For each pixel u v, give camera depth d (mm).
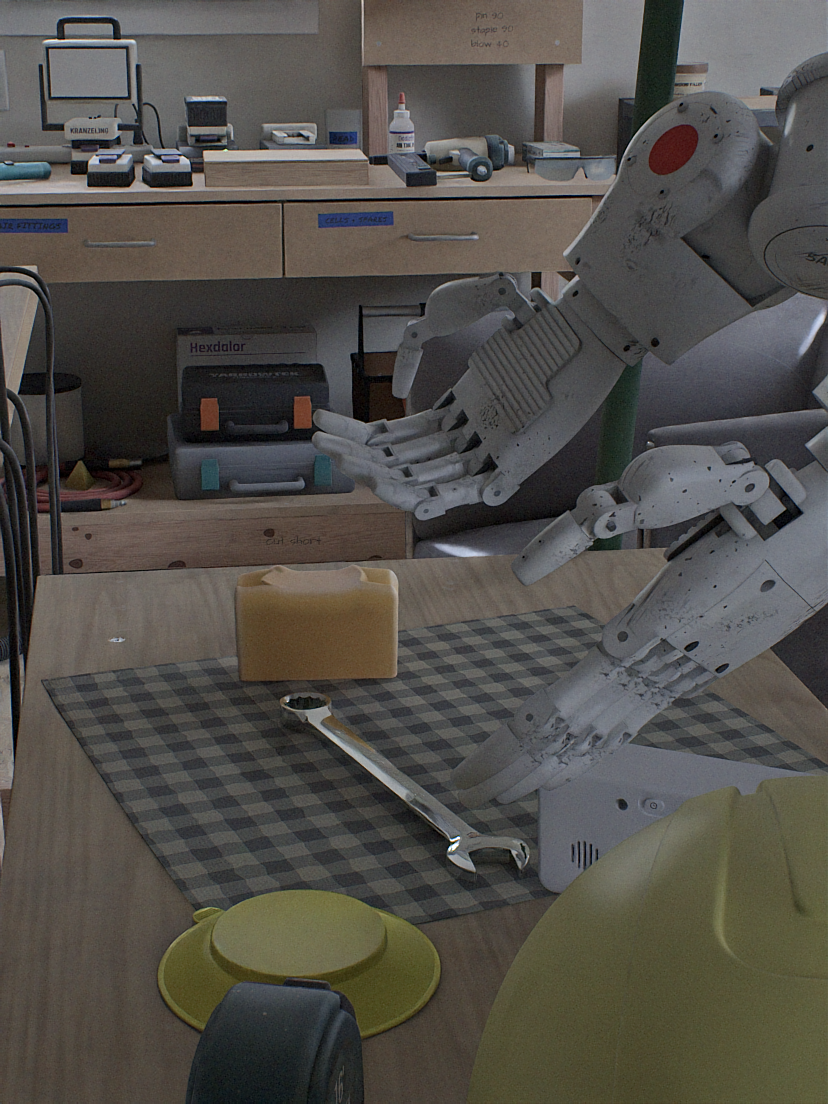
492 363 997
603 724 718
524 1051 466
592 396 962
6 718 3075
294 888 806
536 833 857
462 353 2475
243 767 926
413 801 870
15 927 775
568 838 786
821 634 2022
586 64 3771
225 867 825
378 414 3544
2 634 3454
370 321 3860
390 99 3734
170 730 970
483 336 2485
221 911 782
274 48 3673
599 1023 449
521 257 3320
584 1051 447
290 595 1019
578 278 967
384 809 881
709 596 668
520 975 493
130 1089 665
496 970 743
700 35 3788
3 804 2105
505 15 3581
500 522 2538
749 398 2545
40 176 3321
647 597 676
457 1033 700
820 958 432
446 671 1051
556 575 1216
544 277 3763
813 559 671
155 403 3844
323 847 843
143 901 797
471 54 3593
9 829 862
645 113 1110
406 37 3566
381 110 3619
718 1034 420
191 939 749
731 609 671
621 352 961
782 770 767
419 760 934
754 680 1040
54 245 3194
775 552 665
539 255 3323
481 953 756
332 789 902
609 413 1218
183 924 778
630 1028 432
